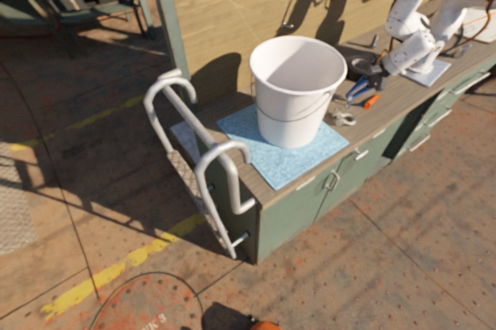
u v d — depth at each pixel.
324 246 1.547
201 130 0.675
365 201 1.716
